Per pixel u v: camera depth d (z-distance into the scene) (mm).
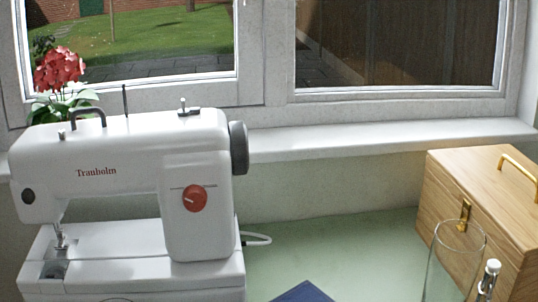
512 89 938
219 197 585
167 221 590
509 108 959
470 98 936
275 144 800
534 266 500
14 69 728
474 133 856
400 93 906
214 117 601
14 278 833
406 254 765
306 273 728
